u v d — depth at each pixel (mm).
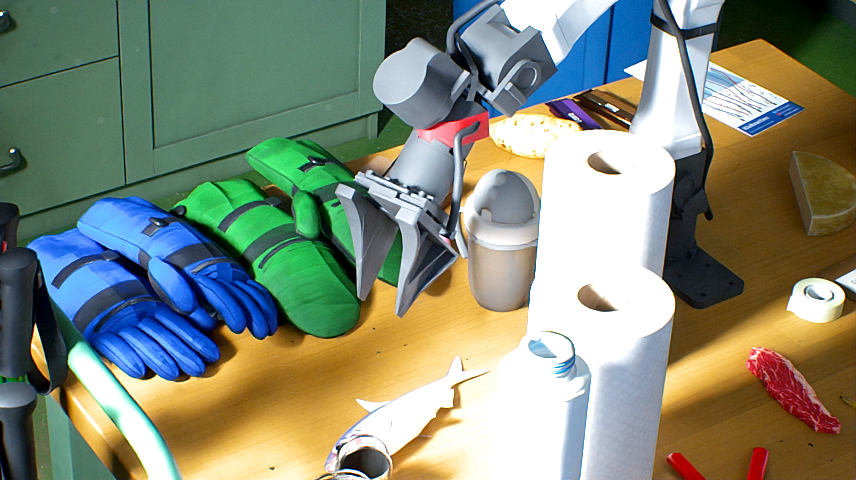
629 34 3513
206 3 3471
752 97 2494
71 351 1639
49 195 3478
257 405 1955
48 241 2088
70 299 2019
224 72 3568
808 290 2122
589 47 3507
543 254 1944
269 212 2136
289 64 3641
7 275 1553
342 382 1990
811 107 2482
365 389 1982
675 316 2102
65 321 1669
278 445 1906
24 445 1522
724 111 2462
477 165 2339
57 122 3412
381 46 3730
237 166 3724
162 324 2014
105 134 3481
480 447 1914
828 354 2055
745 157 2375
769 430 1948
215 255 2045
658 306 1717
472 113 1872
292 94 3680
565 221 1894
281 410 1950
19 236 3526
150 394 1963
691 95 2026
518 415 1591
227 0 3493
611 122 2432
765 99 2491
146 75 3467
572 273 1754
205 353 1991
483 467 1889
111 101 3453
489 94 1860
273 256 2083
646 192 1869
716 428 1949
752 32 4287
